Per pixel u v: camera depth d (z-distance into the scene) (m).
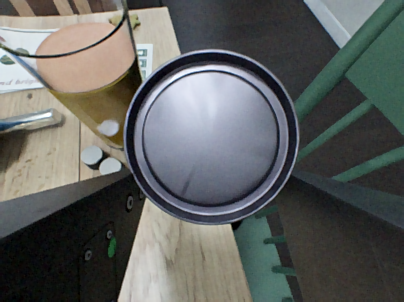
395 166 1.088
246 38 1.515
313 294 0.067
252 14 1.643
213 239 0.217
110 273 0.070
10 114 0.279
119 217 0.076
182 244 0.214
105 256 0.066
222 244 0.215
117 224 0.075
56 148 0.259
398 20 0.194
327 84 0.271
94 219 0.060
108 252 0.068
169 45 0.348
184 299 0.194
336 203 0.054
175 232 0.219
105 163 0.232
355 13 1.362
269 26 1.581
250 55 1.436
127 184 0.084
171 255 0.210
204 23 1.580
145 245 0.213
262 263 0.470
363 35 0.220
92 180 0.075
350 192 0.058
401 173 1.072
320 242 0.062
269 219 0.954
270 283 0.454
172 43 0.350
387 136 1.168
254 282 0.454
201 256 0.210
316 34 1.549
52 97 0.294
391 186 1.040
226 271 0.204
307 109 0.313
